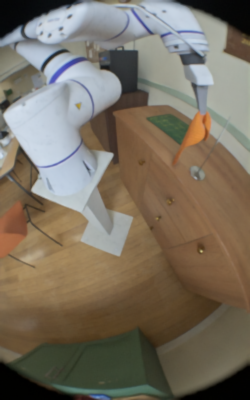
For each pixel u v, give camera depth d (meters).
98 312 0.821
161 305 0.849
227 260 0.306
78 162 0.313
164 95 0.765
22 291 0.823
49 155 0.238
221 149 0.529
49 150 0.227
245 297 0.212
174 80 0.581
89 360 0.314
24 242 1.096
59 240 1.132
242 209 0.369
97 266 1.031
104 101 0.285
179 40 0.070
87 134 1.901
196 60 0.107
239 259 0.285
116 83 0.283
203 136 0.267
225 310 0.634
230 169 0.463
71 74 0.196
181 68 0.456
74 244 1.120
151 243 1.126
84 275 0.988
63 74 0.189
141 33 0.081
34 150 0.212
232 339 0.233
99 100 0.263
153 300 0.878
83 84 0.205
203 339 0.444
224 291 0.349
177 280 0.953
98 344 0.543
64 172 0.300
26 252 1.046
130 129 0.595
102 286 0.946
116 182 1.433
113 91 0.290
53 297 0.854
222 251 0.339
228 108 0.400
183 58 0.118
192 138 0.285
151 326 0.744
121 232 1.166
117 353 0.393
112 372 0.189
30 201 1.336
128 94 0.825
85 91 0.214
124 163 0.992
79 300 0.869
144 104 0.972
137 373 0.164
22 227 0.745
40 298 0.826
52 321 0.712
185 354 0.362
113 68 0.594
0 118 1.076
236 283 0.276
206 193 0.402
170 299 0.871
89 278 0.977
